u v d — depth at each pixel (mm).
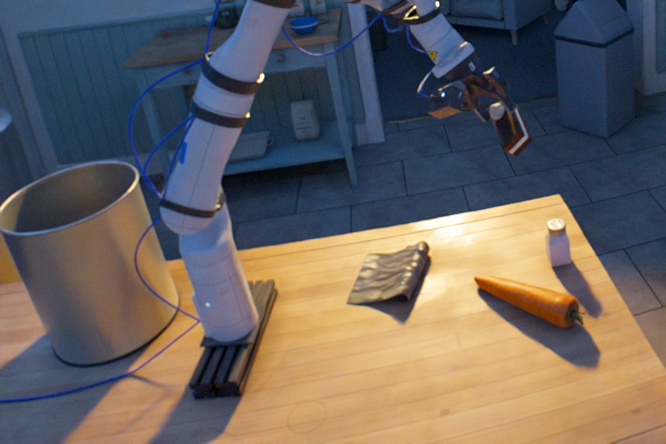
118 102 3194
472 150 3585
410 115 4101
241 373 899
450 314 1088
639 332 1020
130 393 873
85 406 839
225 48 853
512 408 872
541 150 3545
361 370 951
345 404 879
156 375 916
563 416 853
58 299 882
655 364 944
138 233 992
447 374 944
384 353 990
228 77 854
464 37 5751
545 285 1162
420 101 4328
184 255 906
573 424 838
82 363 920
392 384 922
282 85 3479
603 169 3293
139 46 3168
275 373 937
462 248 1292
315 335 1030
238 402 872
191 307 1090
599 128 3628
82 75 3097
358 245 1306
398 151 3601
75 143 3161
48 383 878
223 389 874
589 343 1003
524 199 3043
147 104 2743
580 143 3603
